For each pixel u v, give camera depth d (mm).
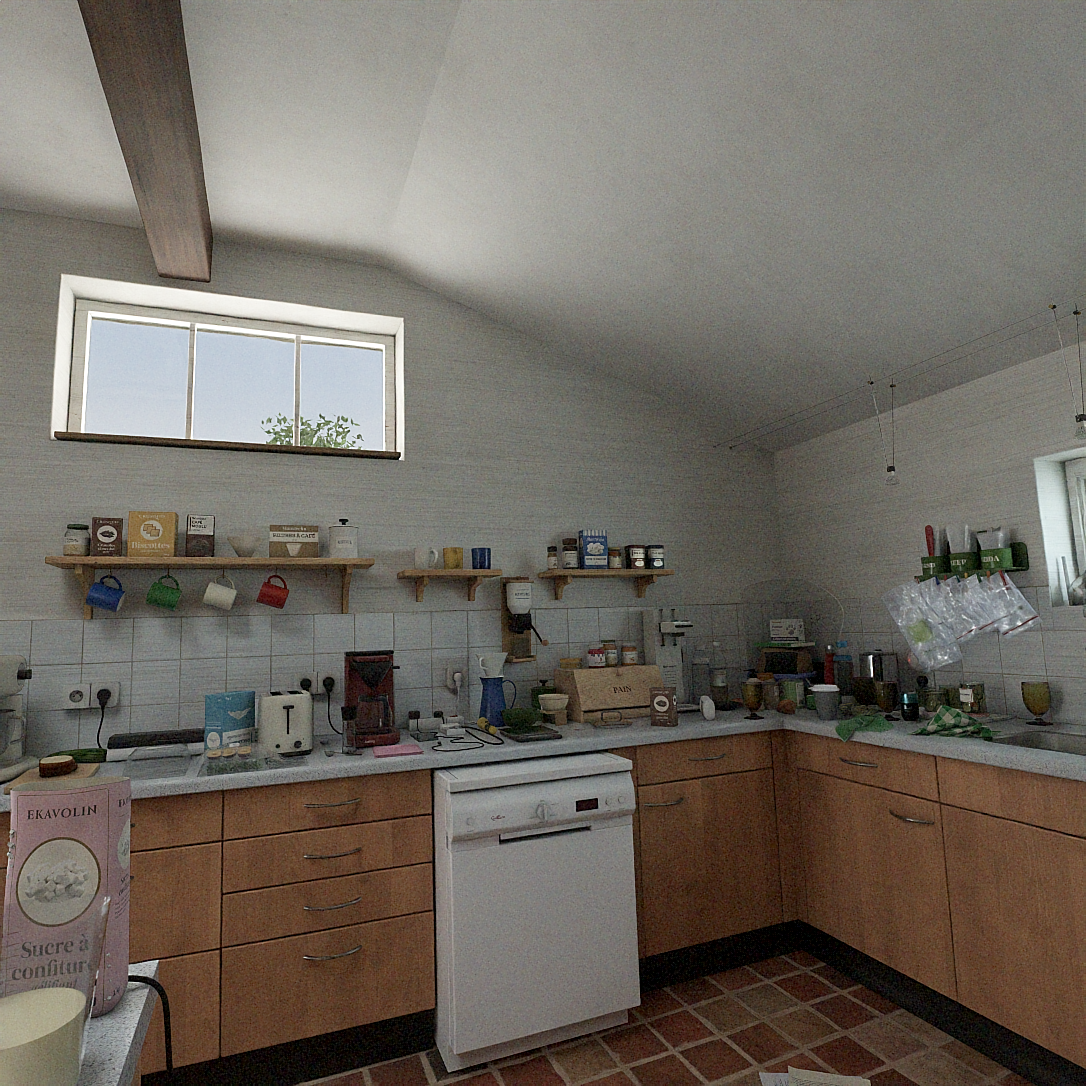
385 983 1979
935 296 2185
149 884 1796
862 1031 2055
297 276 2759
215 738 2074
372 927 1987
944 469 2647
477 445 2953
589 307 2776
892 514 2870
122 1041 638
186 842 1841
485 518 2923
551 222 2356
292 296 2740
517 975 1939
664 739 2387
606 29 1643
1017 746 1879
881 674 2667
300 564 2437
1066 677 2213
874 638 2934
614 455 3202
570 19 1643
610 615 3073
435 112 2031
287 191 2382
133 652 2363
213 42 1761
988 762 1839
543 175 2157
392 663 2481
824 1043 2006
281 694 2246
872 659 2690
